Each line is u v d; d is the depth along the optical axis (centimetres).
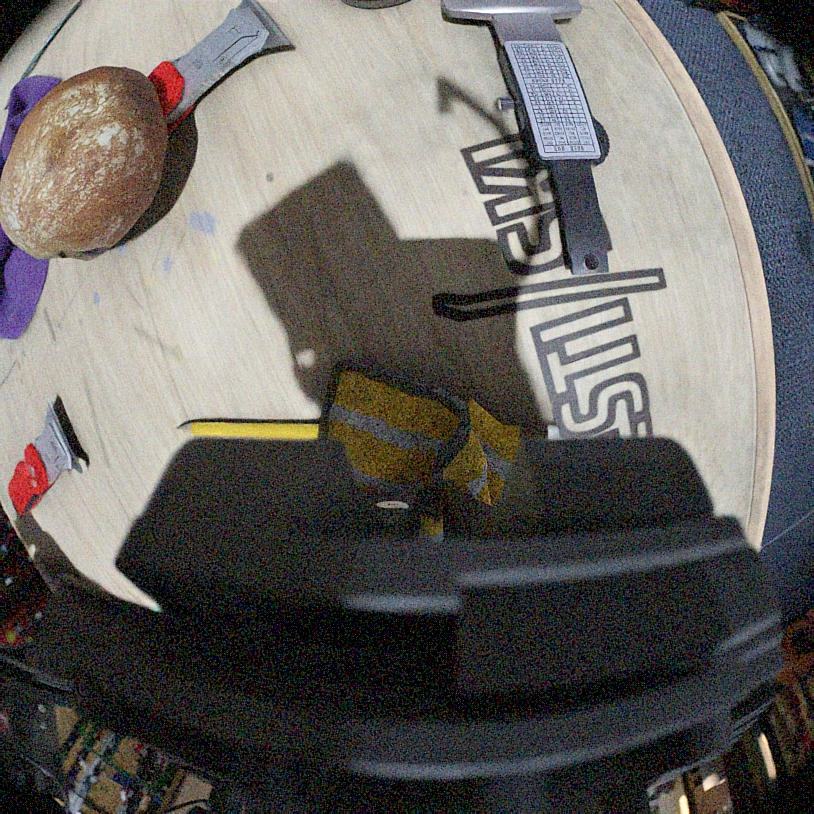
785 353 82.7
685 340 14.2
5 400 21.1
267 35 10.6
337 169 13.8
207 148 13.8
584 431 16.2
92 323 17.4
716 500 16.4
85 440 20.4
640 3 50.3
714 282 13.0
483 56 11.2
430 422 14.9
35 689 14.4
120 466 20.5
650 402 15.3
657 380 15.0
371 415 15.6
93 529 23.4
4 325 16.8
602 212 13.0
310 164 13.8
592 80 10.8
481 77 11.6
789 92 41.9
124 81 7.9
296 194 14.3
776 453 94.5
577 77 9.9
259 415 17.8
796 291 75.2
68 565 26.8
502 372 15.8
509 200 13.5
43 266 16.4
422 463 15.2
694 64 55.9
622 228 13.1
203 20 10.8
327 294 15.6
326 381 16.9
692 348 14.2
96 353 18.0
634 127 11.3
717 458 15.6
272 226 14.9
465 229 14.1
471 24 10.6
